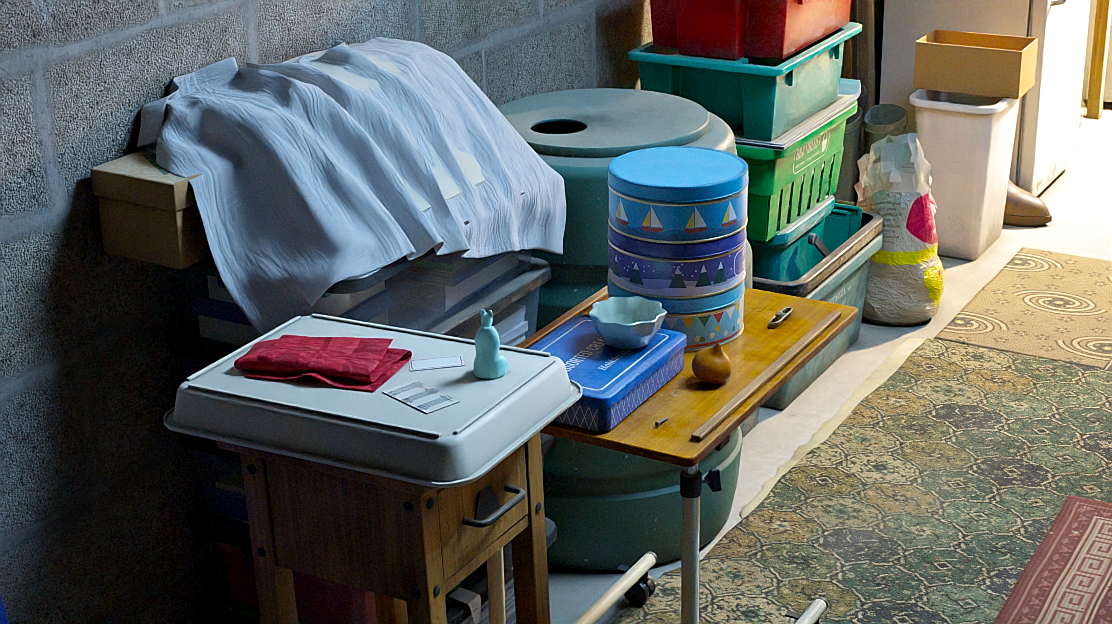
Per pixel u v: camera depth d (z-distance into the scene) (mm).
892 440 3770
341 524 2187
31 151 2448
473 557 2227
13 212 2438
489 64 3449
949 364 4139
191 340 2673
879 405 3936
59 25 2454
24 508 2554
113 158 2591
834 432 3814
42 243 2495
